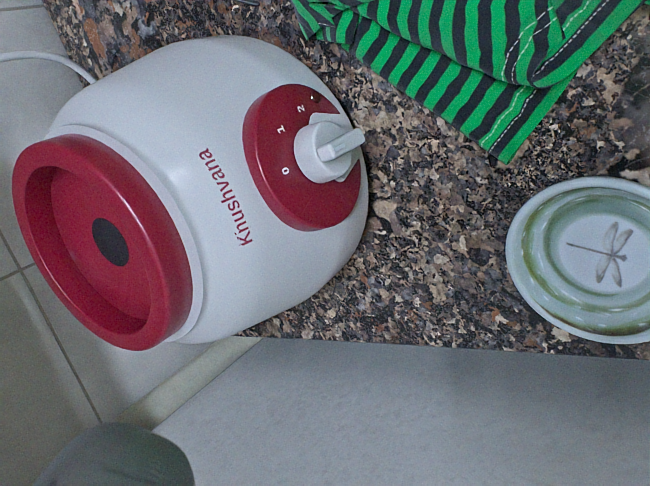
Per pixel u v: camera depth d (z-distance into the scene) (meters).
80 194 0.339
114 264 0.351
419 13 0.308
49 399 0.496
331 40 0.351
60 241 0.374
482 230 0.360
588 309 0.329
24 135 0.497
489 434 0.381
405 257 0.404
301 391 0.510
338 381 0.505
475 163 0.343
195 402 0.558
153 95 0.307
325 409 0.471
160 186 0.294
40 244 0.365
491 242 0.360
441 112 0.331
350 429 0.435
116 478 0.072
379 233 0.408
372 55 0.343
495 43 0.295
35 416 0.487
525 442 0.364
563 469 0.335
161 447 0.081
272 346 0.617
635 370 0.395
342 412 0.459
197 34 0.427
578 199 0.307
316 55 0.375
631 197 0.290
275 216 0.314
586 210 0.309
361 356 0.532
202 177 0.295
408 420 0.422
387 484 0.369
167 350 0.584
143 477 0.074
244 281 0.318
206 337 0.355
